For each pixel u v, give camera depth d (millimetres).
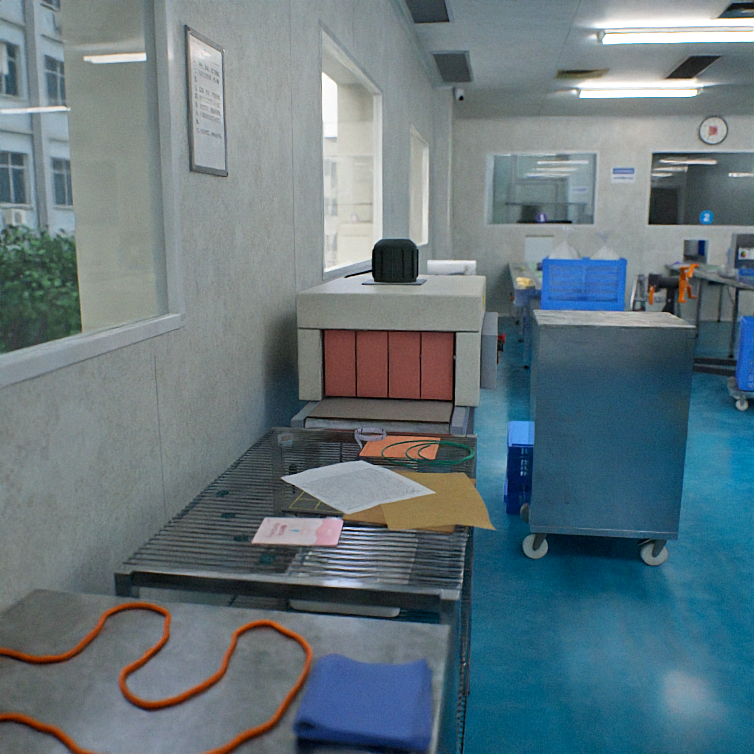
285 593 1168
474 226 10538
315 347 2266
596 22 5276
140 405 1539
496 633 2430
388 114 4781
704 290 10217
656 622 2485
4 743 811
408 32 5559
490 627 2467
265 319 2362
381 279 2531
